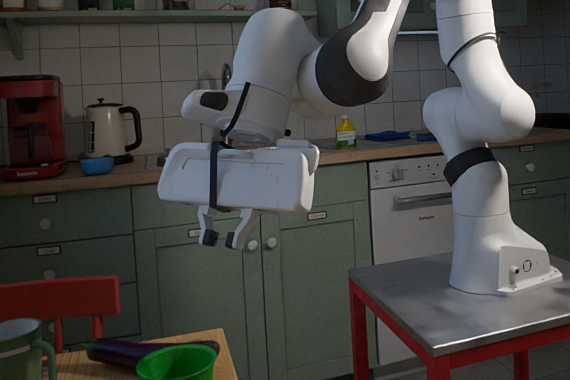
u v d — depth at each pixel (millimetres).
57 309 897
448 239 2183
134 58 2336
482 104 1037
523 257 1086
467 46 1064
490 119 1025
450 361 864
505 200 1088
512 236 1085
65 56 2245
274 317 1945
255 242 1898
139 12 2160
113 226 1773
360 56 699
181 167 718
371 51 711
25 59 2193
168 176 716
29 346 695
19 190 1655
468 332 897
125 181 1761
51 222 1710
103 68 2294
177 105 2391
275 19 755
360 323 1221
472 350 878
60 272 1715
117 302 915
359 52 700
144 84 2348
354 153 2029
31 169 1709
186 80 2406
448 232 2184
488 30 1075
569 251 2390
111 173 1797
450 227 2187
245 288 1913
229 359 828
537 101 3039
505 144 2255
